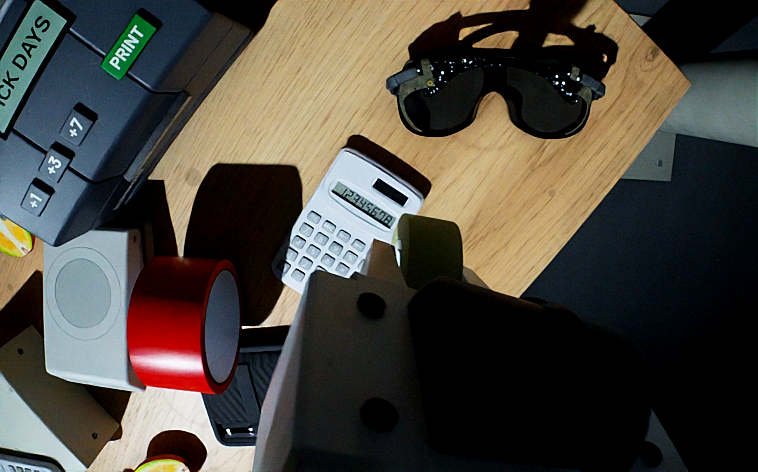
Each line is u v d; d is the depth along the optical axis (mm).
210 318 353
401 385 85
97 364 306
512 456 77
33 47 195
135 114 231
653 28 1137
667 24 1133
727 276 1346
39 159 223
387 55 317
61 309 306
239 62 315
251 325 367
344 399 77
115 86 220
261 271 355
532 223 350
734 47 1159
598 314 1363
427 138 332
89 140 228
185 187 337
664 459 92
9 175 220
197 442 397
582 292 1343
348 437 70
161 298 275
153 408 387
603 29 313
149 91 228
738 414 1500
